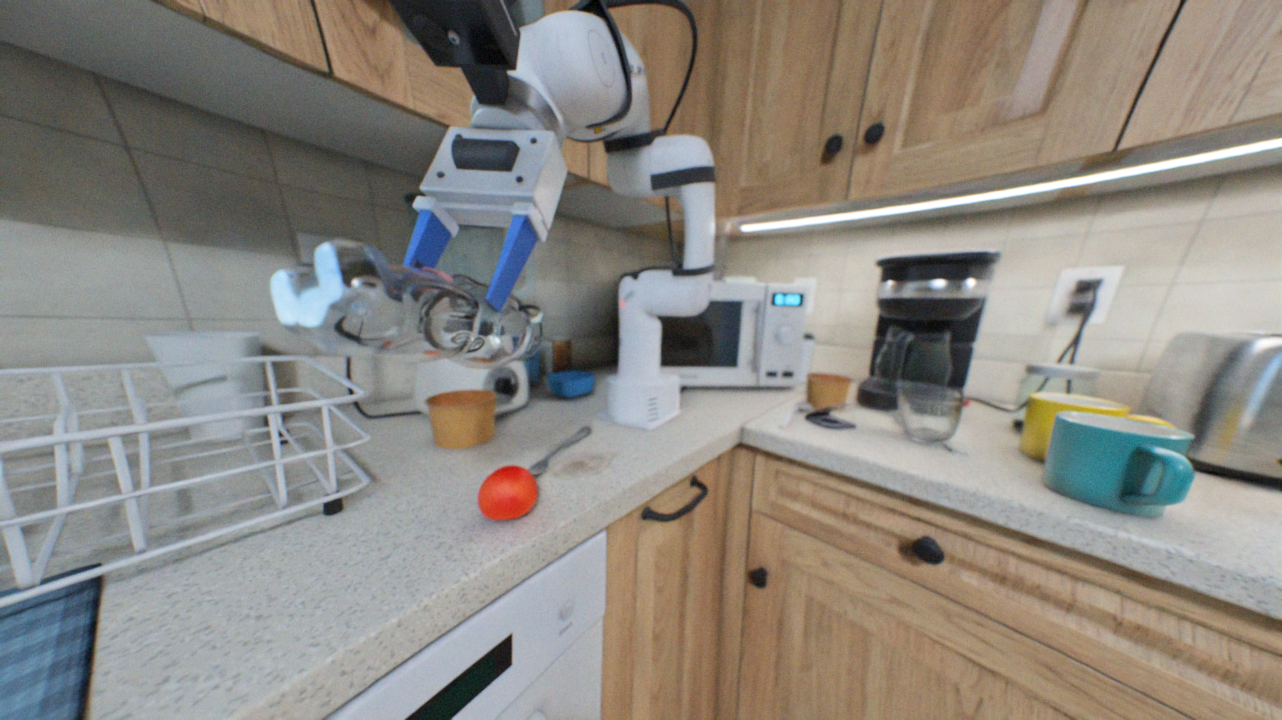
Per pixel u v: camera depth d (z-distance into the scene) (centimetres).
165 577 32.5
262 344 64.2
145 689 24.7
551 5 61.8
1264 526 47.4
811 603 68.4
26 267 52.2
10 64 51.0
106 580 32.8
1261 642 42.1
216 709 23.1
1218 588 40.6
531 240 30.4
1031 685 51.8
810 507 66.6
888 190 76.5
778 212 92.5
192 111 57.9
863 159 78.6
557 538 37.6
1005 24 66.0
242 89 50.7
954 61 69.6
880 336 94.1
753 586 75.7
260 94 51.2
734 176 96.6
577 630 43.0
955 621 55.2
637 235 126.5
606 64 34.4
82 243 53.9
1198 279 77.4
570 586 41.0
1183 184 77.3
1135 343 81.7
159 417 58.2
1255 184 74.2
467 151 30.1
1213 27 56.6
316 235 66.5
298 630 27.0
